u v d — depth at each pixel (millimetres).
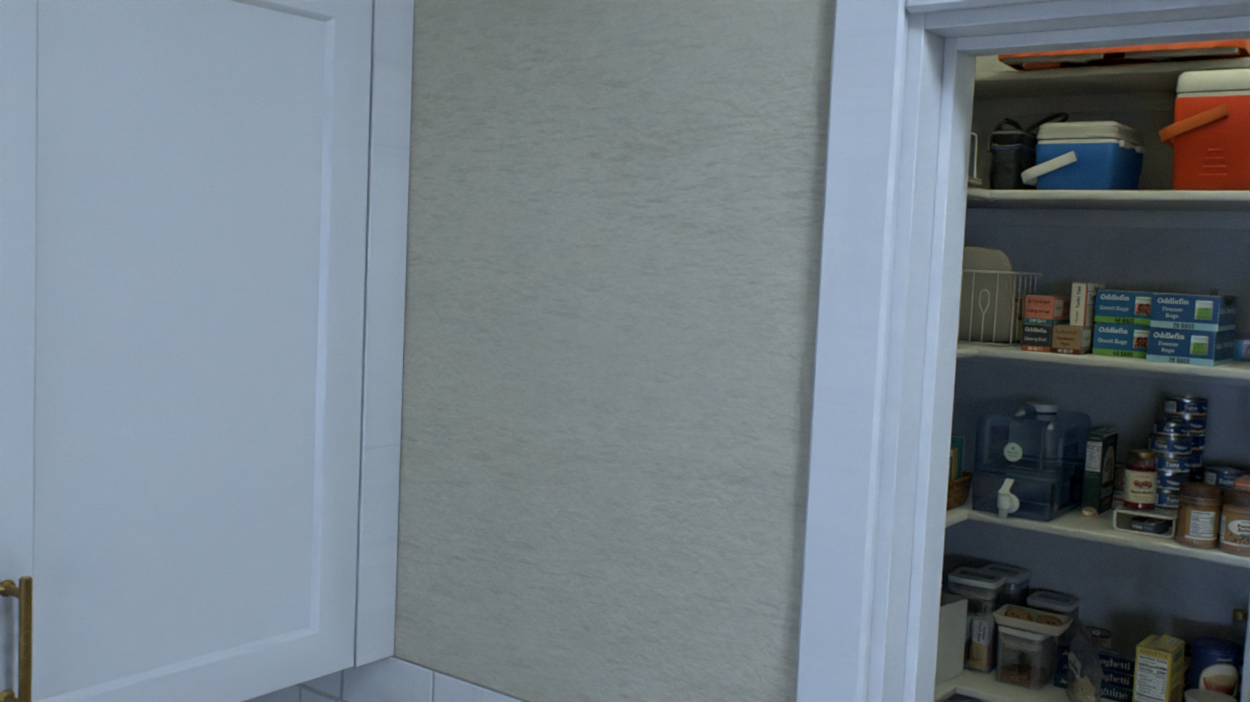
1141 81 2642
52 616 1076
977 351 2658
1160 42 952
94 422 1093
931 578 1076
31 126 1018
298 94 1242
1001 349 2637
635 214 1175
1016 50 1013
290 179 1242
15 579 1038
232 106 1181
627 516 1193
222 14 1164
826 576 1047
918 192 1013
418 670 1368
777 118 1078
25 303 1026
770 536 1097
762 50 1085
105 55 1073
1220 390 2732
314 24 1251
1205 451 2755
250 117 1198
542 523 1260
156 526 1151
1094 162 2554
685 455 1150
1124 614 2873
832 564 1043
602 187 1198
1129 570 2863
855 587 1030
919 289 1031
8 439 1024
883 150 1002
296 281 1259
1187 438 2597
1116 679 2663
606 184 1195
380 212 1330
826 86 1048
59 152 1047
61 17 1039
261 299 1226
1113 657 2668
